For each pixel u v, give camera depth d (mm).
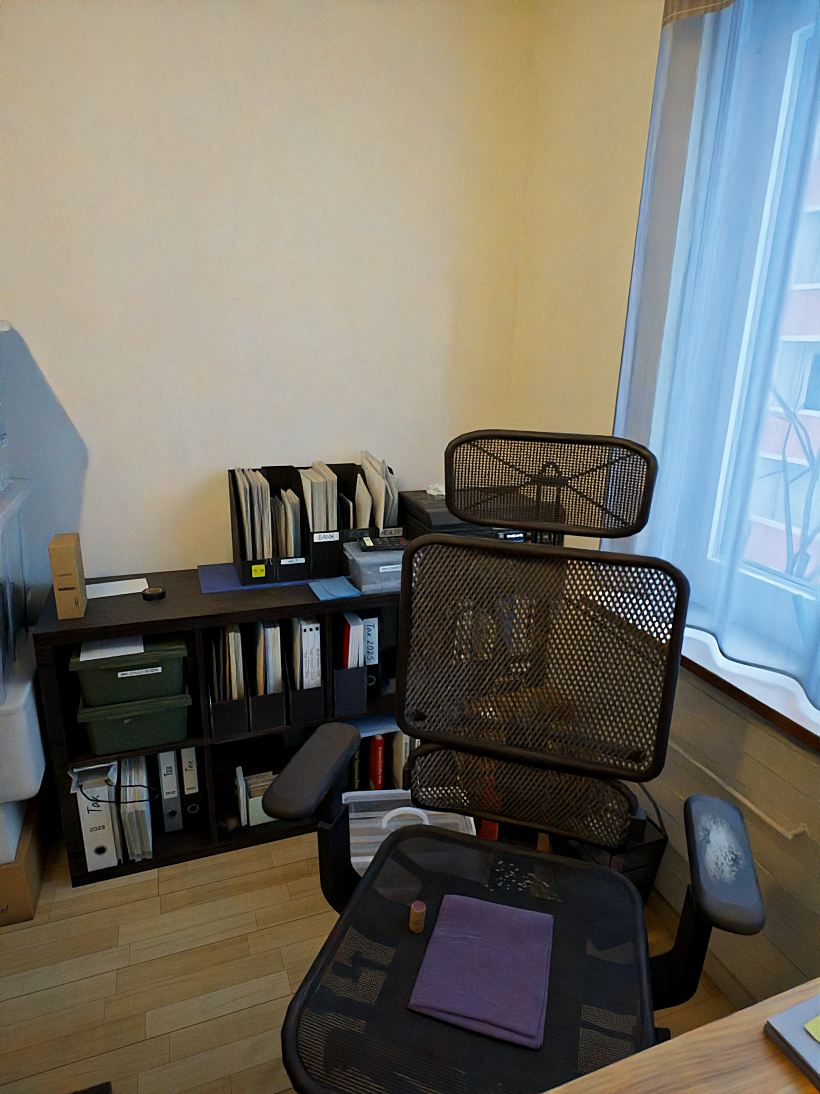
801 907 1285
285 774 1034
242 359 1987
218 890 1840
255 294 1948
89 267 1783
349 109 1896
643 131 1619
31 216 1707
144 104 1724
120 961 1623
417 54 1918
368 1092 860
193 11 1704
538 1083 890
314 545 1984
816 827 1240
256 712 1882
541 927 1071
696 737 1514
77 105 1675
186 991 1553
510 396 2336
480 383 2282
